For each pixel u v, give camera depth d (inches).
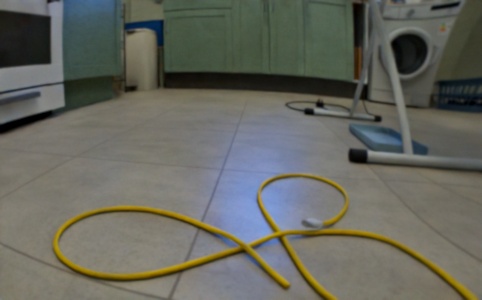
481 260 7.99
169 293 8.08
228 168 19.01
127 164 20.08
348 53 73.16
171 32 88.01
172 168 19.19
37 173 18.26
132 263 9.55
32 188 15.74
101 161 20.79
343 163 19.32
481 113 55.12
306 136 27.79
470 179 14.99
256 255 9.31
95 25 51.84
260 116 39.55
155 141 26.29
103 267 9.24
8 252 9.39
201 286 8.37
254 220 12.32
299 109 46.05
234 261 9.57
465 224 10.01
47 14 36.26
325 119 38.34
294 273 8.57
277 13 76.72
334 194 14.32
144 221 12.47
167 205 13.99
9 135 30.97
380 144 21.39
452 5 60.21
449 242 8.83
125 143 25.77
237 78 88.79
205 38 85.66
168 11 85.79
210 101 57.38
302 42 76.99
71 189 15.79
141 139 27.12
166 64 91.43
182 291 8.16
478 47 74.12
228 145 24.63
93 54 52.86
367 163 19.08
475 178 15.15
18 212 12.71
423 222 10.27
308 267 8.76
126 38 85.90
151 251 10.28
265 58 82.02
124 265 9.42
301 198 14.17
